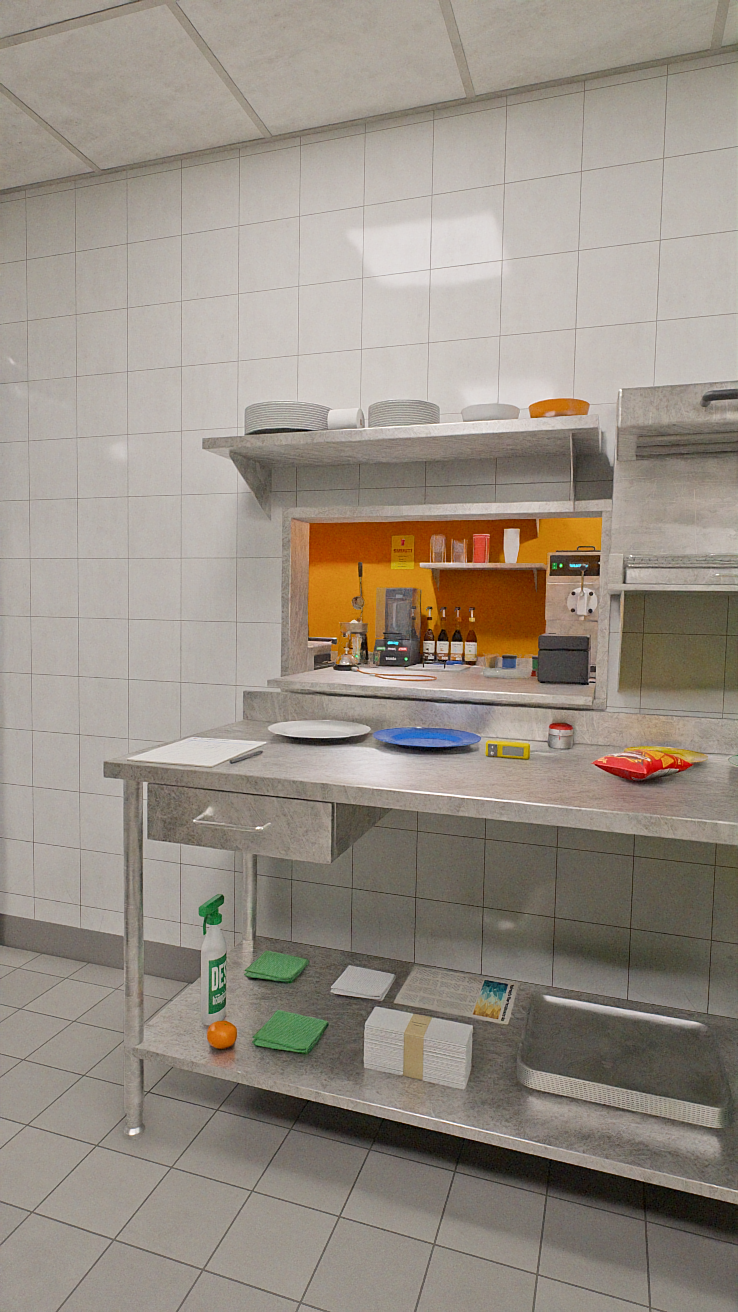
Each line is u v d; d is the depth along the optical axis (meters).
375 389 2.136
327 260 2.159
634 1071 1.598
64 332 2.458
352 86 1.957
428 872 2.169
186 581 2.367
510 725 2.029
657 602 1.931
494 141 1.993
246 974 2.053
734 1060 1.708
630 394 1.496
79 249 2.421
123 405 2.403
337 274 2.152
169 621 2.395
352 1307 1.327
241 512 2.292
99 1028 2.179
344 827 1.577
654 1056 1.654
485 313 2.026
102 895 2.540
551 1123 1.487
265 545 2.273
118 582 2.447
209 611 2.347
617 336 1.925
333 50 1.832
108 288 2.395
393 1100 1.548
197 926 2.428
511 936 2.103
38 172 2.378
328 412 1.979
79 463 2.469
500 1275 1.396
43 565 2.539
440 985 2.022
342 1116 1.823
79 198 2.410
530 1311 1.325
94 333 2.421
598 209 1.921
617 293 1.919
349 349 2.153
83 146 2.237
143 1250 1.435
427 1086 1.595
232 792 1.574
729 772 1.657
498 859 2.102
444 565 4.353
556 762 1.730
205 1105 1.853
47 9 1.721
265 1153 1.695
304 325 2.192
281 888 2.323
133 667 2.448
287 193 2.185
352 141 2.115
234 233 2.246
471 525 4.549
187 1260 1.415
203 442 1.984
